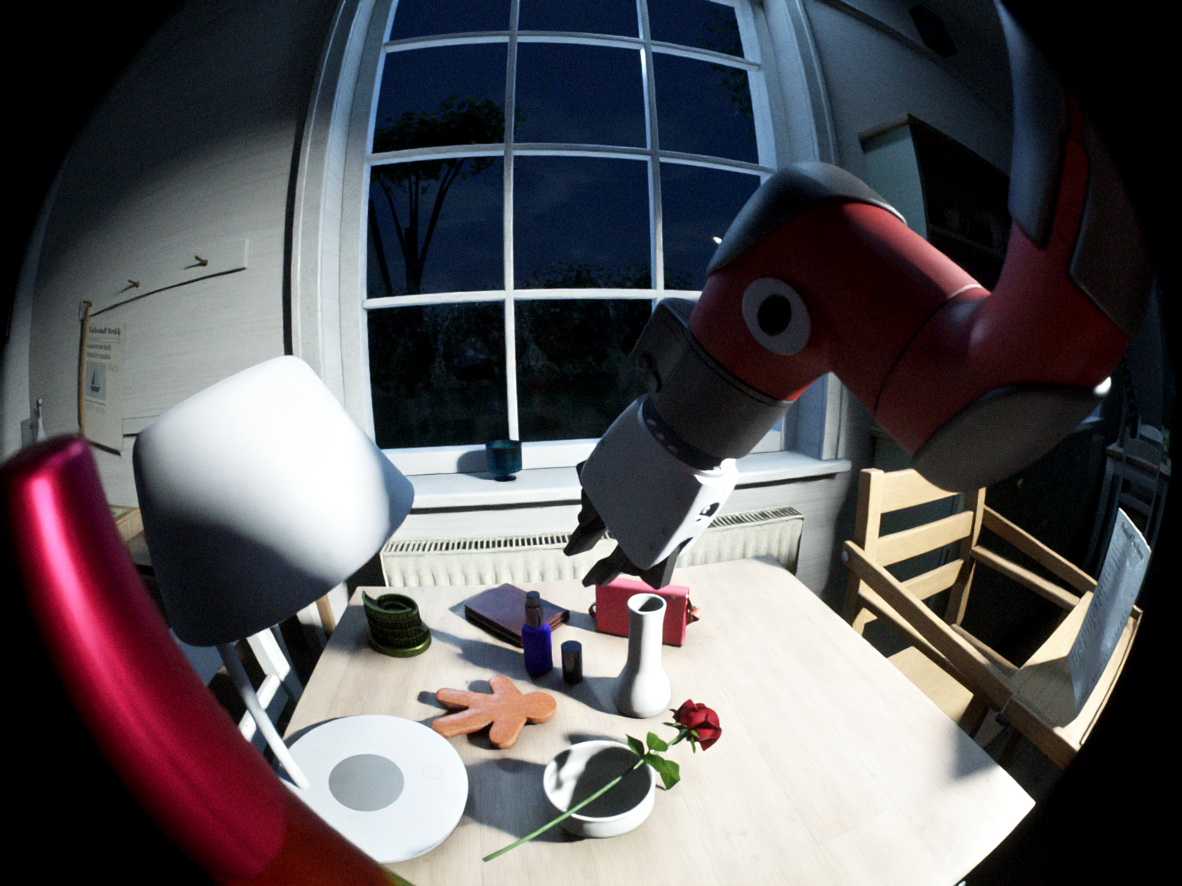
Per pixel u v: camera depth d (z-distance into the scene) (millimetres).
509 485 1027
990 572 974
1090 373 76
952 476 147
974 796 188
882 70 987
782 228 200
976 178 993
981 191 1082
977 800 180
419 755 336
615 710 431
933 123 1052
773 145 1104
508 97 973
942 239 947
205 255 785
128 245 719
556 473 1113
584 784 322
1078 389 82
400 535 1012
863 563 591
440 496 964
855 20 936
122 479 831
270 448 186
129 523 697
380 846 221
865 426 1180
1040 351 90
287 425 198
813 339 190
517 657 522
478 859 239
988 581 981
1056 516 1055
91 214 629
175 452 157
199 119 697
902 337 152
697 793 312
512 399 1123
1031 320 90
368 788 283
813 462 1139
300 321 867
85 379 717
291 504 185
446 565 922
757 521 1045
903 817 214
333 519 199
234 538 164
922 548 659
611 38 975
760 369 235
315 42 730
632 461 325
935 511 935
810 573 1240
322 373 900
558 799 300
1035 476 941
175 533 154
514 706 413
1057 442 103
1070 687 221
